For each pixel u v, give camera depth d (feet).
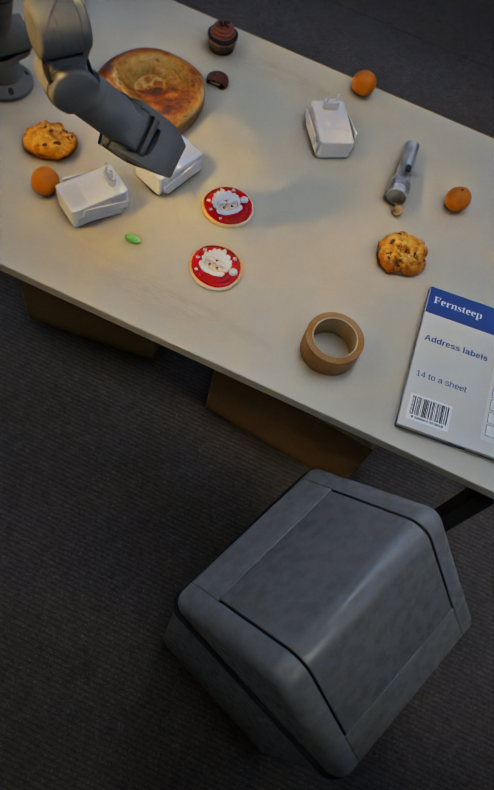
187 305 4.033
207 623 3.387
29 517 5.804
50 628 5.468
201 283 4.080
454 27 9.228
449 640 3.660
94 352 6.521
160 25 4.977
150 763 5.173
